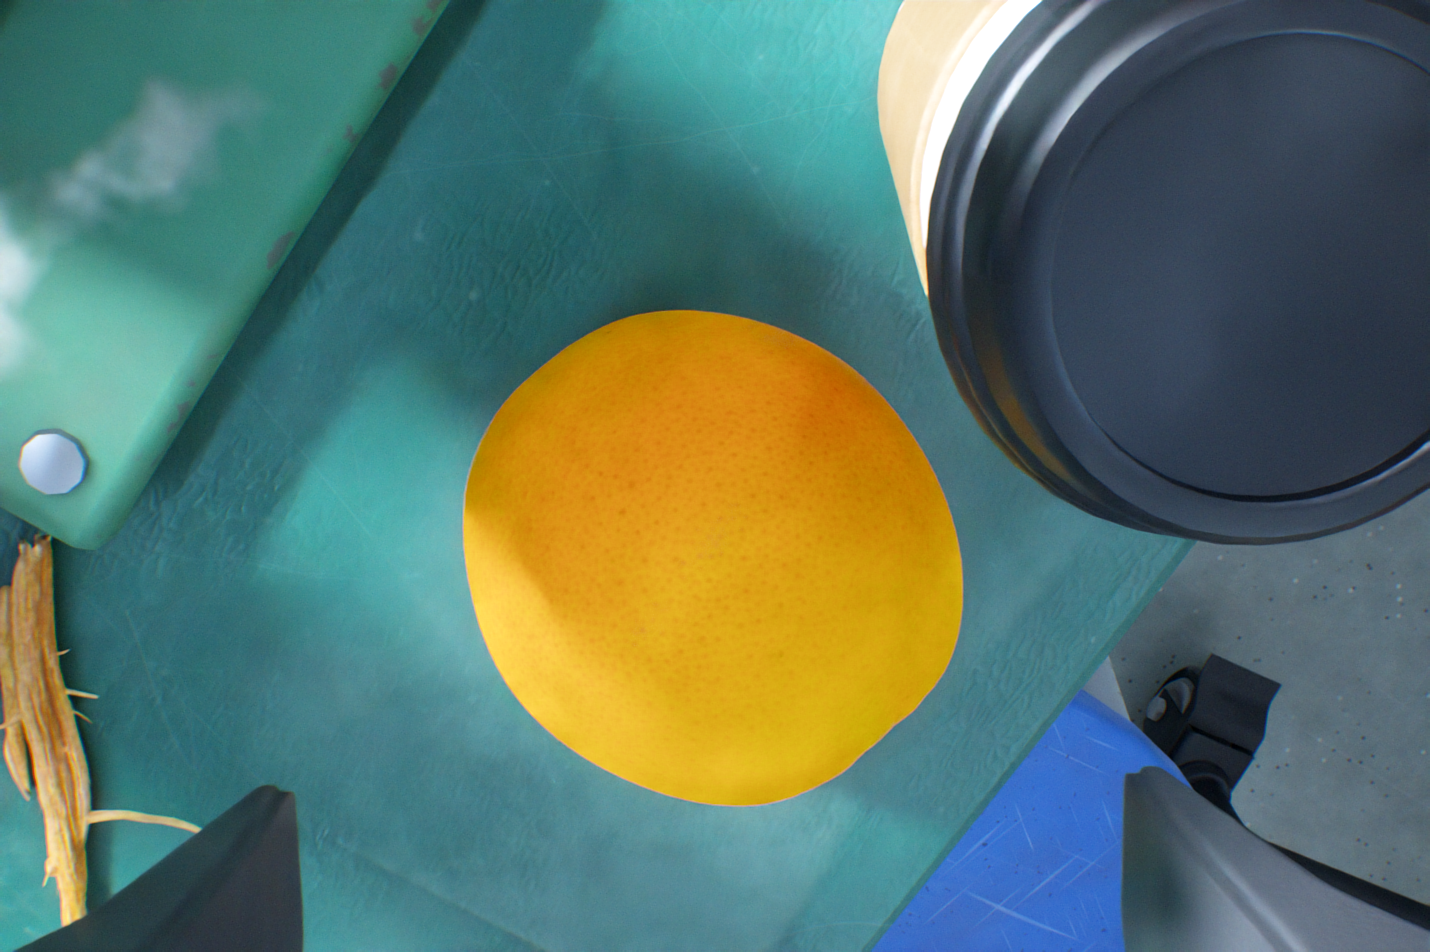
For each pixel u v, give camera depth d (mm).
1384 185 201
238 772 329
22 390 282
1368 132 199
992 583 331
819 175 304
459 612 323
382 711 328
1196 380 208
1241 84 197
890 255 310
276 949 142
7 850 330
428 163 298
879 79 281
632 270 306
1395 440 211
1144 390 208
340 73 272
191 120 272
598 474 260
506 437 272
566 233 303
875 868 348
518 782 335
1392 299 205
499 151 298
